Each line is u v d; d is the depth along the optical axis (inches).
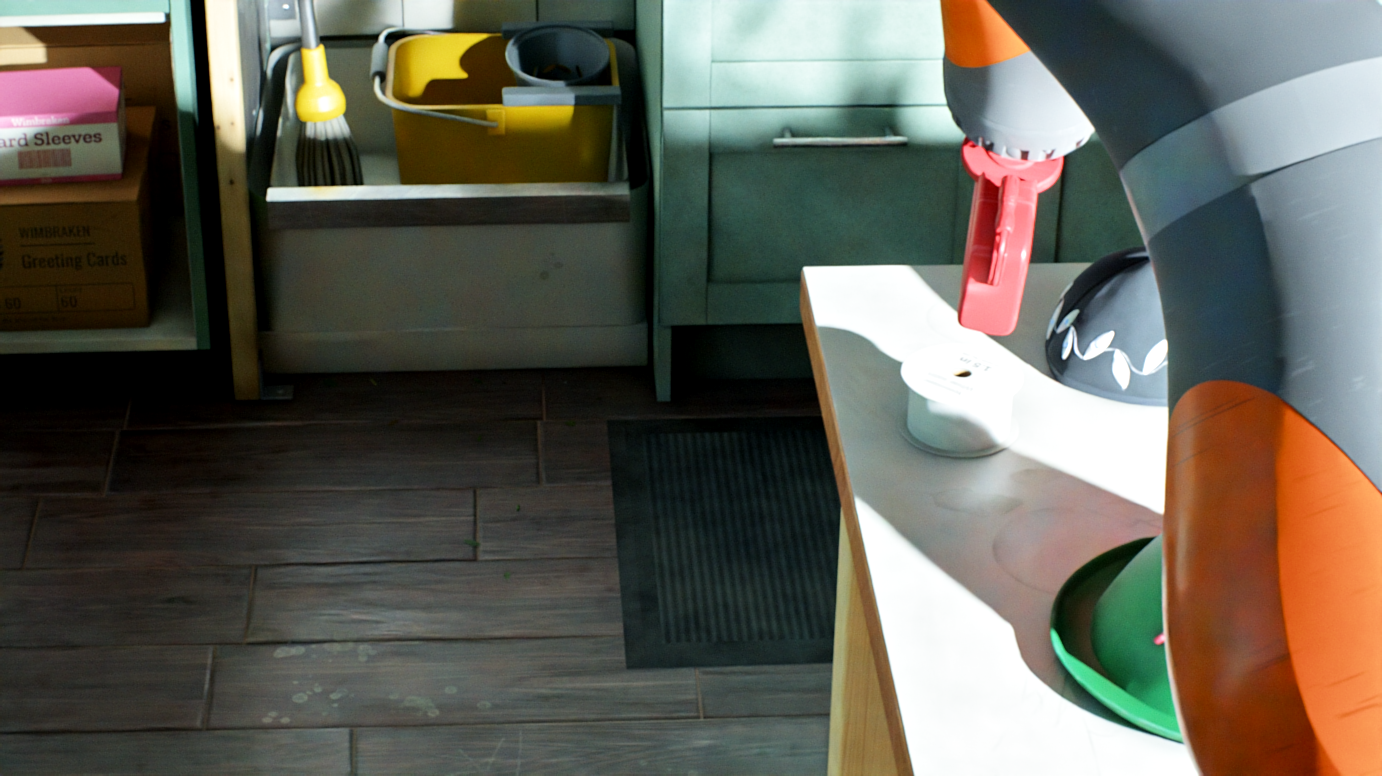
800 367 146.65
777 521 134.33
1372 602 40.47
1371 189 42.55
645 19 149.30
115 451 139.68
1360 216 42.41
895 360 77.97
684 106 136.27
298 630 126.07
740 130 137.11
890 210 140.19
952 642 65.95
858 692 86.38
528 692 122.14
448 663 123.98
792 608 127.83
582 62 153.24
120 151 140.42
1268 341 42.29
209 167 142.87
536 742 118.96
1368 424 41.35
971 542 69.79
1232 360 42.73
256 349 142.74
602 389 145.69
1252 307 42.65
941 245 141.37
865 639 85.38
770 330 145.41
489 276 144.45
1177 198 43.87
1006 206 64.39
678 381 146.51
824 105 137.11
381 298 144.72
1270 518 41.32
